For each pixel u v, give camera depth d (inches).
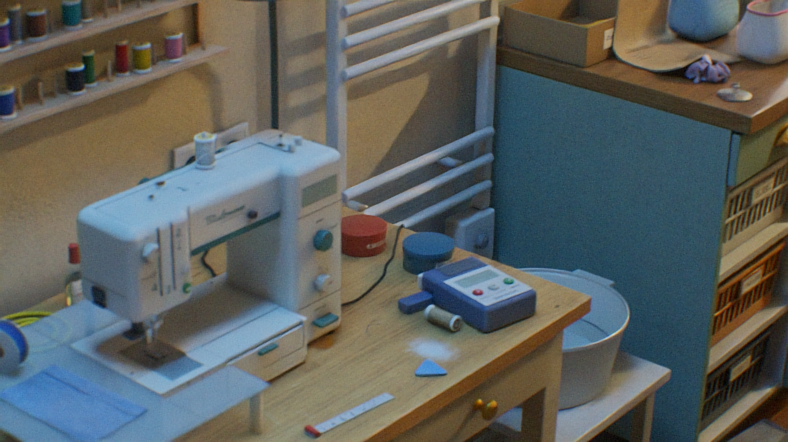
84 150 96.15
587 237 125.92
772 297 134.61
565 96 122.89
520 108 126.26
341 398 85.95
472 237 127.54
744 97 115.34
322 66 111.98
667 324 123.31
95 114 96.03
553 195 126.87
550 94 123.80
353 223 103.20
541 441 100.57
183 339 85.72
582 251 126.72
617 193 122.53
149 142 100.46
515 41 125.22
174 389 81.10
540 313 95.53
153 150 100.96
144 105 99.16
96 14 92.52
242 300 90.13
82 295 94.96
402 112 121.08
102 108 96.35
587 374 111.94
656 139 118.45
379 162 120.57
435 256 99.26
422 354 90.60
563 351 109.55
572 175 124.93
